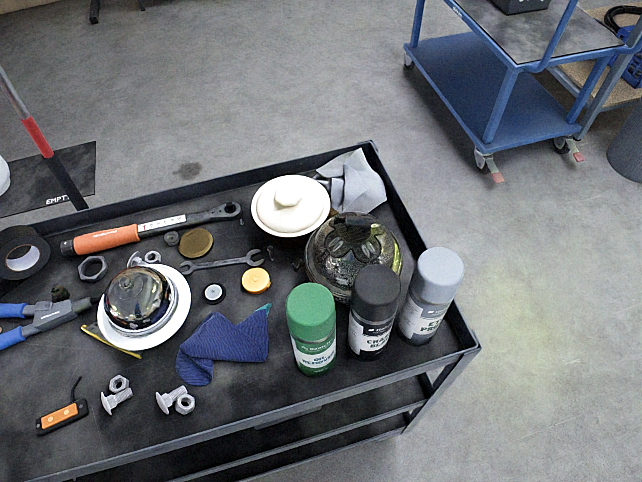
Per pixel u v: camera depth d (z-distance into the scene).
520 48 1.607
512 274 1.729
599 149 2.119
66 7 3.146
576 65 2.161
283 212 0.768
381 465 1.351
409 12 2.909
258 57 2.646
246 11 2.980
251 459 0.888
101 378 0.694
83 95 2.496
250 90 2.458
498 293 1.683
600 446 1.352
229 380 0.688
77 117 2.381
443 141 2.175
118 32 2.890
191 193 0.895
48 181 2.096
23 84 2.592
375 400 0.970
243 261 0.810
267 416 0.623
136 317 0.670
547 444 1.365
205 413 0.660
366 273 0.551
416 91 2.410
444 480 1.320
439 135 2.200
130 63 2.665
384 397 0.973
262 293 0.776
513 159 2.092
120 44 2.800
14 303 0.777
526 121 2.006
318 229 0.751
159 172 2.111
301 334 0.538
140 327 0.683
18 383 0.691
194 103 2.408
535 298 1.665
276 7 2.997
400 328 0.704
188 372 0.694
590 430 1.382
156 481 0.885
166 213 0.888
